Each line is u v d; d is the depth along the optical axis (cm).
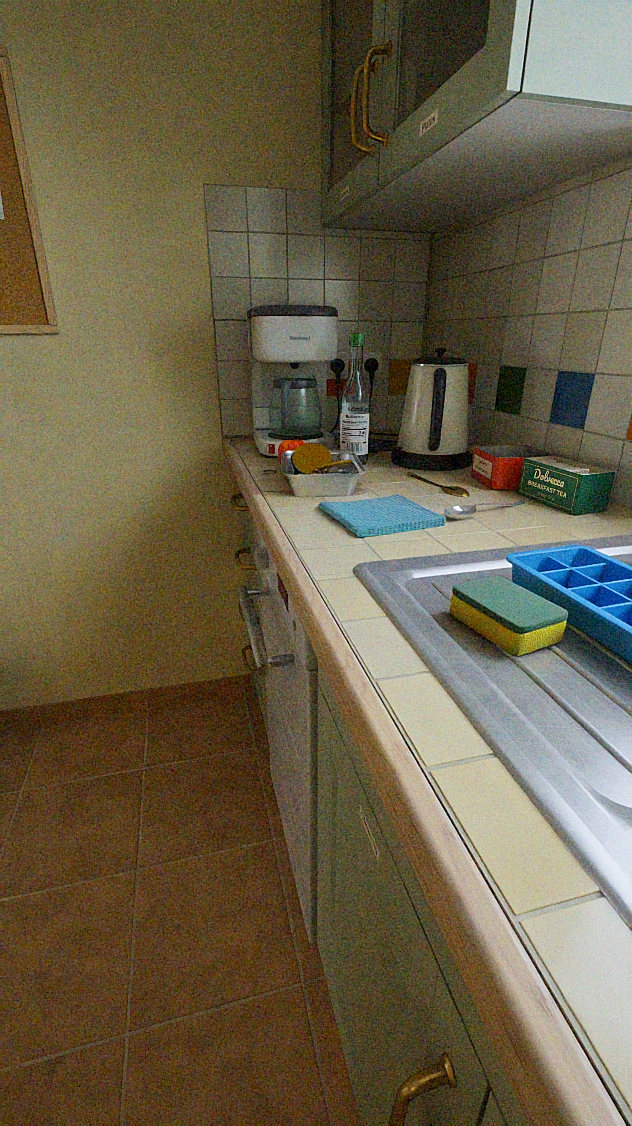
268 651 114.8
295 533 75.6
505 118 66.8
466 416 110.8
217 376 141.7
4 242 118.6
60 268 124.1
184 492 152.7
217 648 176.5
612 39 59.7
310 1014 98.1
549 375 103.0
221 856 127.8
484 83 62.9
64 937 110.5
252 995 100.8
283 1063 91.3
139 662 171.2
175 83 115.9
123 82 113.7
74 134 115.1
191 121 119.2
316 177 129.6
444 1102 41.8
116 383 136.8
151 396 140.2
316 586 59.7
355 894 64.6
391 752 35.6
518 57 58.3
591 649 48.1
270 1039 94.4
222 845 130.5
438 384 99.7
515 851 28.7
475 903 26.1
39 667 163.2
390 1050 56.3
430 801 31.8
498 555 67.2
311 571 63.3
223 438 147.4
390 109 88.0
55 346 130.1
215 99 118.7
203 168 123.2
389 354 150.9
